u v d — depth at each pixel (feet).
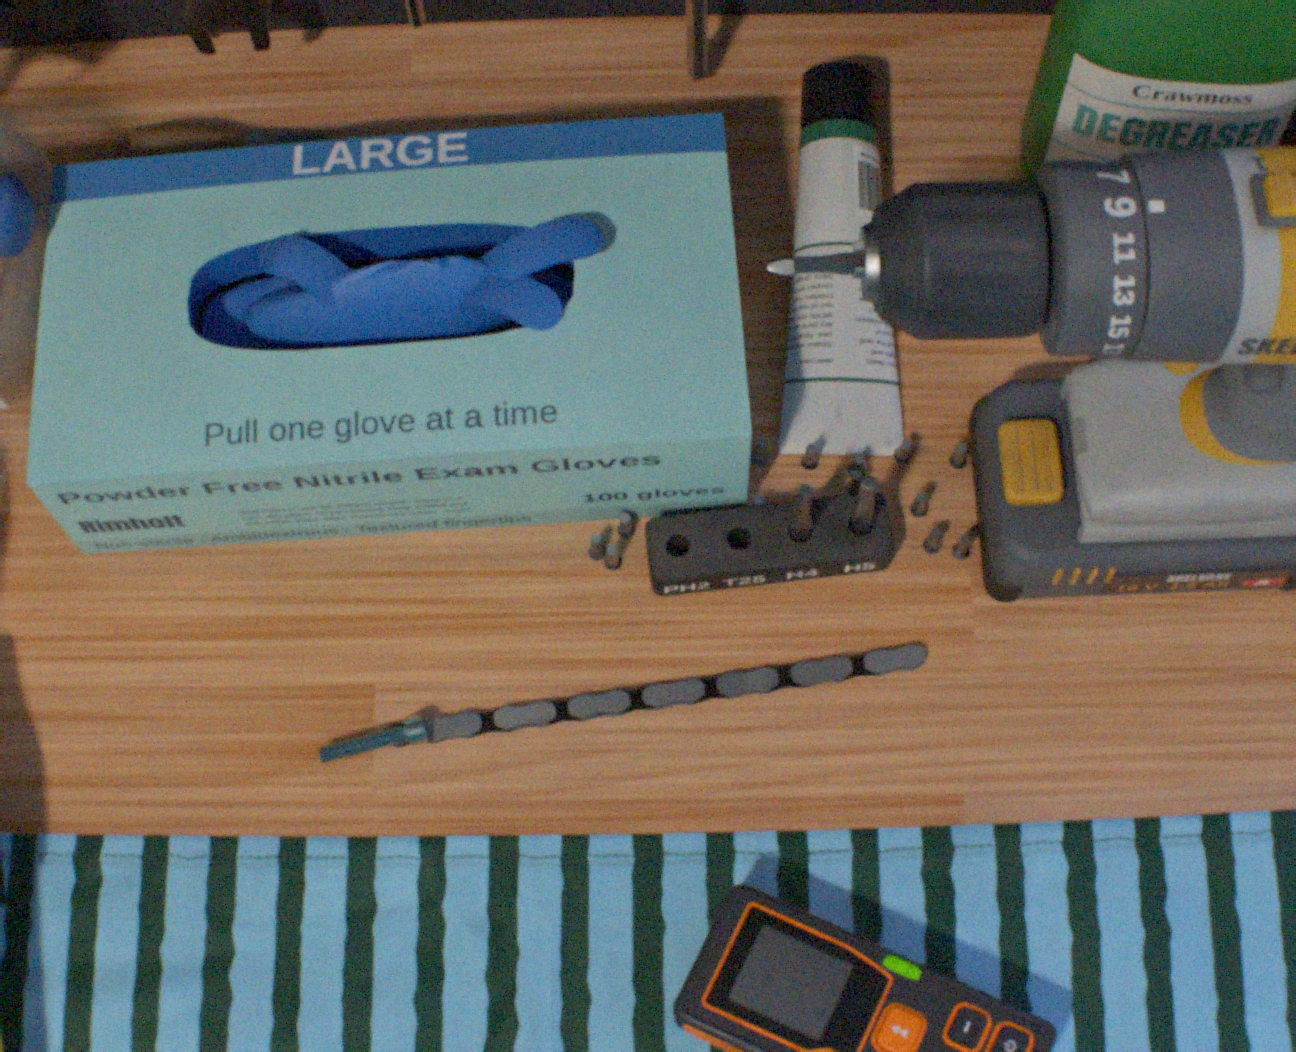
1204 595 2.202
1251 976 2.034
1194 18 1.988
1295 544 2.105
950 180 2.412
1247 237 1.608
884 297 1.670
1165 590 2.181
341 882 2.092
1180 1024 2.017
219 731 2.161
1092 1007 2.027
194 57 2.506
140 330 2.101
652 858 2.098
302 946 2.066
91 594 2.225
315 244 2.097
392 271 2.093
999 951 2.052
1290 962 2.039
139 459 2.048
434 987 2.048
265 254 2.102
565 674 2.180
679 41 2.497
